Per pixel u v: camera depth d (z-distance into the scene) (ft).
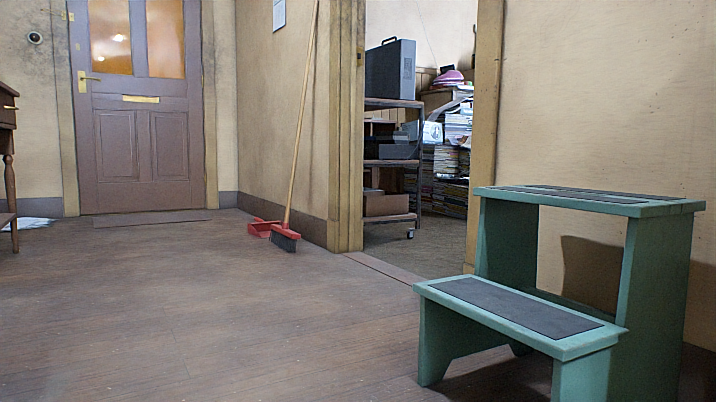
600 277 3.523
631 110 3.253
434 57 15.454
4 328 4.285
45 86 10.248
